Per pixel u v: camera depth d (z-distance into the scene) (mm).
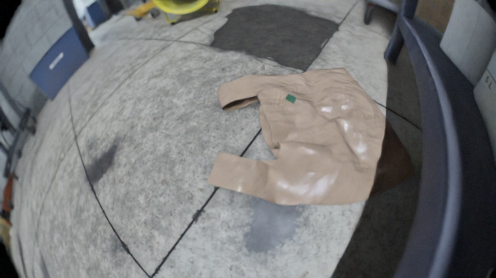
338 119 331
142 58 597
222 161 286
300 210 258
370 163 279
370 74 418
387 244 201
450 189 63
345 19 669
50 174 328
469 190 55
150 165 321
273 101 335
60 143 406
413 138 298
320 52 487
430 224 69
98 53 909
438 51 178
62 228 226
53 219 234
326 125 324
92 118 438
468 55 106
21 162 421
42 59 438
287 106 343
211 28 651
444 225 53
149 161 326
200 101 401
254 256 226
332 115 343
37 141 478
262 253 227
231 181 266
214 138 342
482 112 83
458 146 77
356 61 453
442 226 54
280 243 233
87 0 2432
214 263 222
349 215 242
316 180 265
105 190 294
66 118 491
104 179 309
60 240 202
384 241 205
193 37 620
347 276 188
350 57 465
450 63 158
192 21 758
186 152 331
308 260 214
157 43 659
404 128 315
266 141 324
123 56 675
